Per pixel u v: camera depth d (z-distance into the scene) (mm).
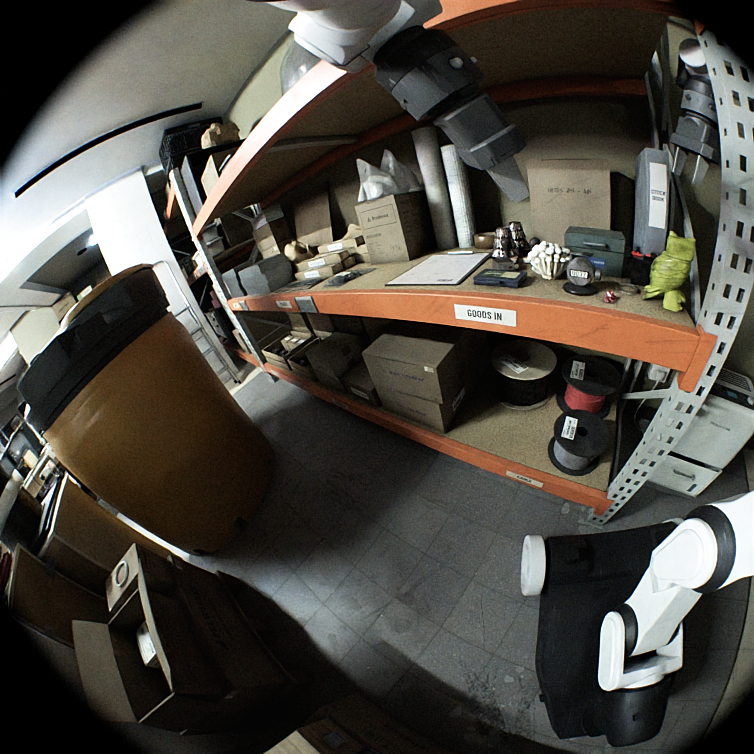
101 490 497
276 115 395
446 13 124
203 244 1272
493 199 830
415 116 172
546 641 399
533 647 478
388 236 855
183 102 612
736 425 376
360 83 382
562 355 1096
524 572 665
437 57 106
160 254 1446
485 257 723
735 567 101
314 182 1208
